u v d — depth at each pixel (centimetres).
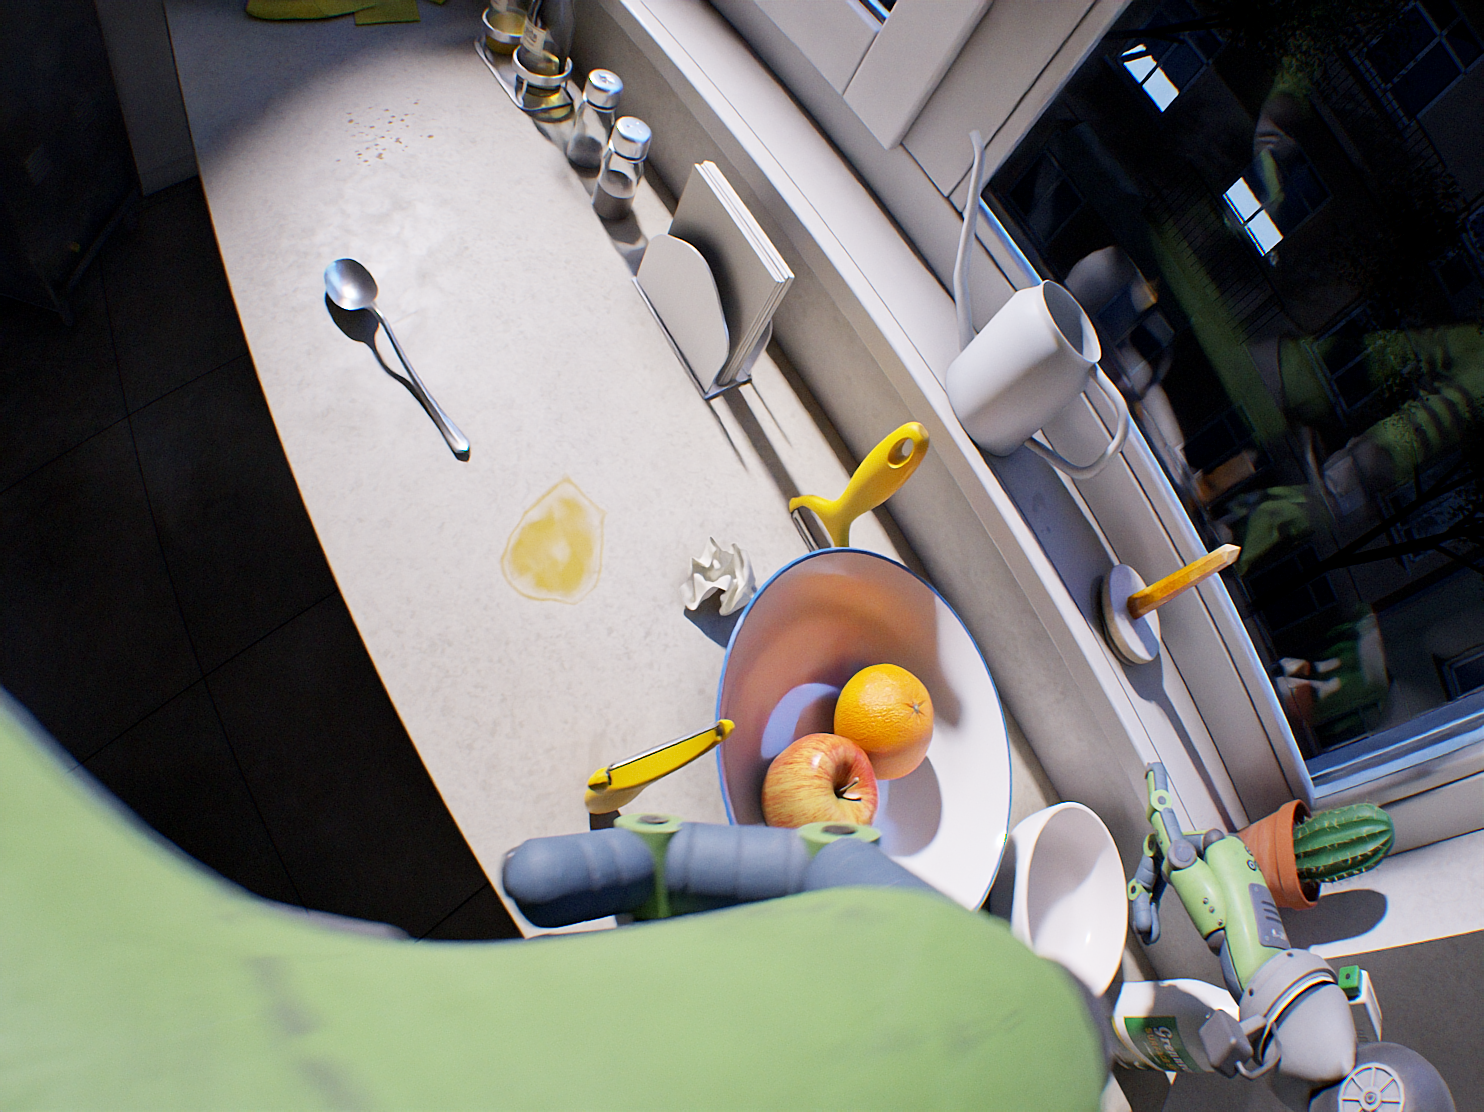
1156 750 48.4
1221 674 50.7
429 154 52.2
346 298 43.5
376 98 51.8
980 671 48.3
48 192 77.1
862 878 8.9
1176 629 53.0
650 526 49.0
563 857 9.8
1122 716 47.6
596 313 54.1
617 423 51.0
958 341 55.3
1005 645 57.0
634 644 45.0
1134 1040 46.0
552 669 41.7
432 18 59.5
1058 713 55.2
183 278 116.7
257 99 45.4
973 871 42.6
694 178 49.0
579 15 62.6
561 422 48.7
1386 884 39.4
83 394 96.9
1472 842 33.5
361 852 100.9
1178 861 34.8
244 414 115.9
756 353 56.9
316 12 50.9
